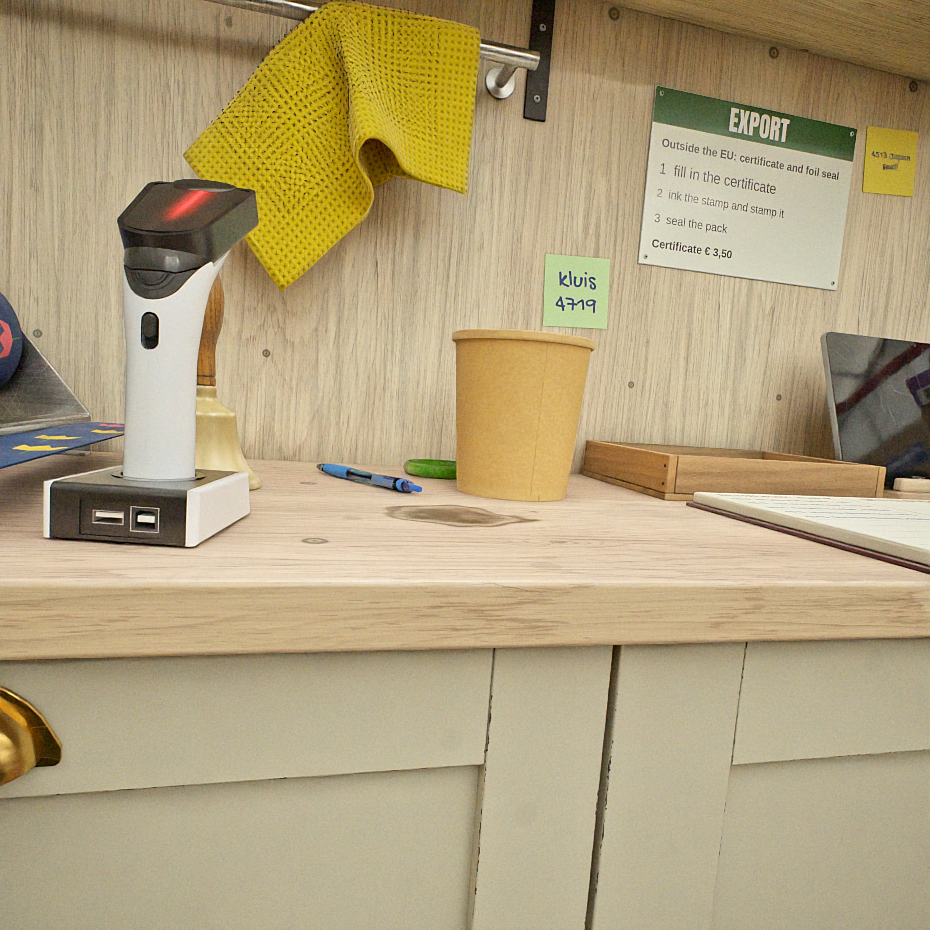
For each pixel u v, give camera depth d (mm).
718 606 300
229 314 632
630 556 337
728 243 752
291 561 278
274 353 646
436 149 583
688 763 330
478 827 307
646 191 720
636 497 574
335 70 562
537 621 278
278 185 551
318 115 558
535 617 278
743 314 770
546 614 279
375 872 304
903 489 683
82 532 283
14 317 550
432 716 293
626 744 320
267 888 292
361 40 562
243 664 270
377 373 673
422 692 291
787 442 806
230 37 605
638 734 321
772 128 749
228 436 453
